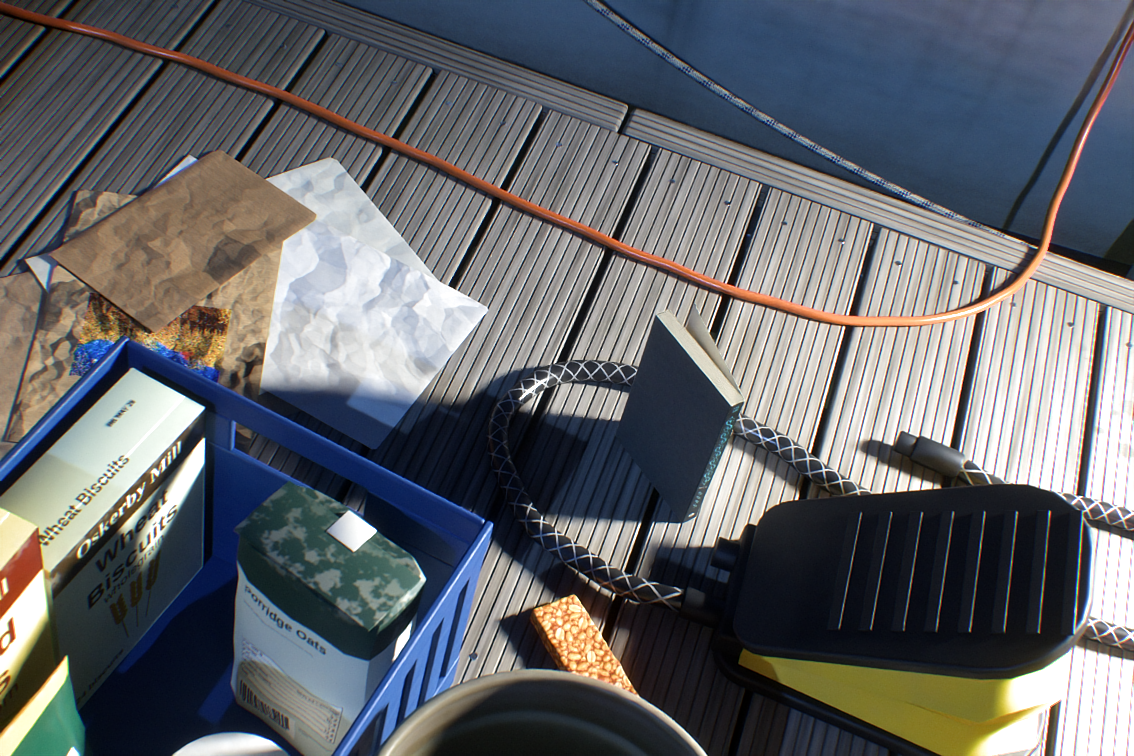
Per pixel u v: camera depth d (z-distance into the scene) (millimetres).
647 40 1833
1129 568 1462
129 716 1183
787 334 1572
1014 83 2006
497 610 1310
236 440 1366
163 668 1213
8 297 1419
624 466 1430
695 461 1350
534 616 1297
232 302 1459
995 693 1225
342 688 1085
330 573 1039
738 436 1476
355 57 1716
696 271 1605
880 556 1280
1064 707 1352
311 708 1132
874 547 1288
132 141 1575
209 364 1410
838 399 1530
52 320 1410
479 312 1513
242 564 1074
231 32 1705
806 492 1464
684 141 1728
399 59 1727
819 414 1513
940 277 1667
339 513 1073
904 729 1282
